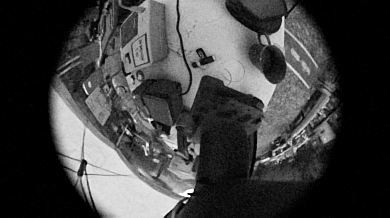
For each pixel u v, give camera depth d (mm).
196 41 163
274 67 102
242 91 223
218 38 141
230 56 167
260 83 179
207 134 75
